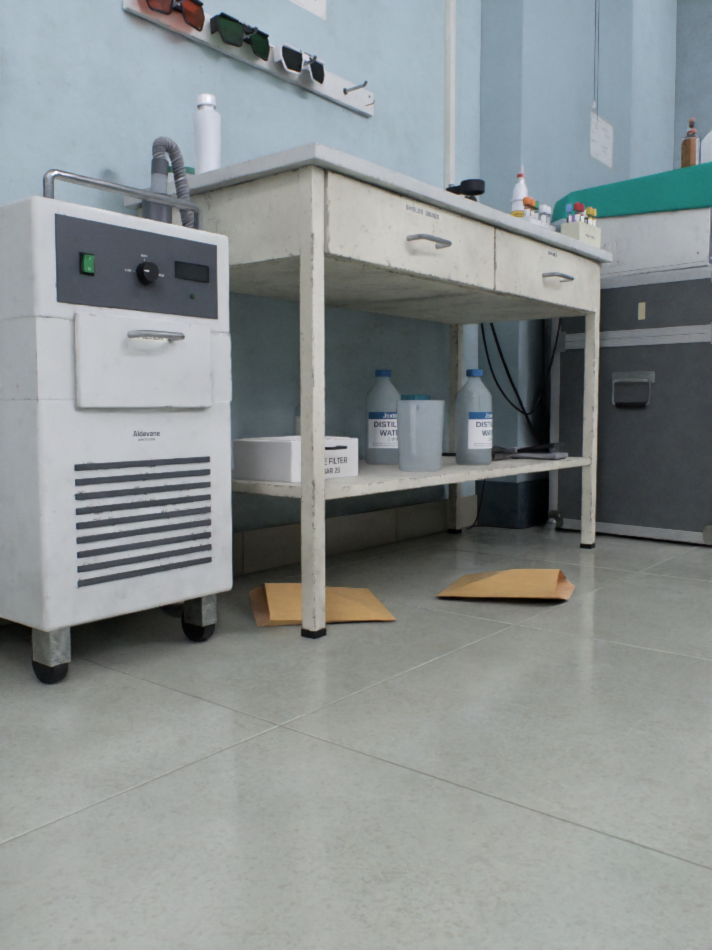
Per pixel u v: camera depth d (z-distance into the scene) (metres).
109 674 1.195
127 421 1.182
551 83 2.687
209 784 0.845
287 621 1.454
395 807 0.797
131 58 1.620
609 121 3.062
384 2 2.230
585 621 1.489
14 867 0.690
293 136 1.983
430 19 2.400
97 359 1.123
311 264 1.331
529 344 2.652
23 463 1.107
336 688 1.136
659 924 0.613
